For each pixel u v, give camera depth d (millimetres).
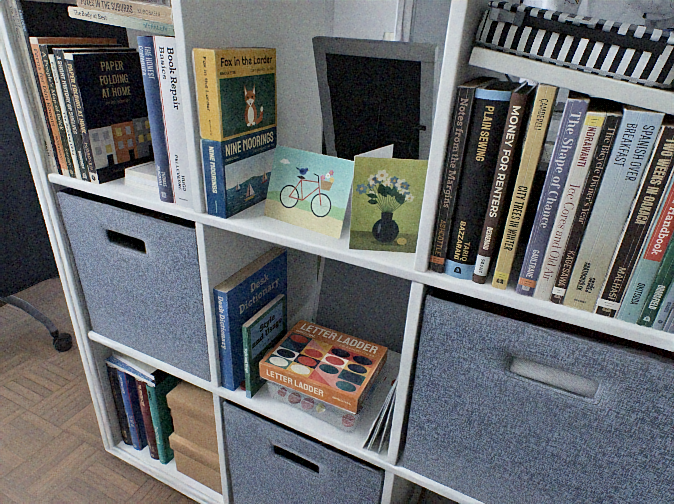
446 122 470
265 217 682
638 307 466
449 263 543
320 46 746
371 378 762
